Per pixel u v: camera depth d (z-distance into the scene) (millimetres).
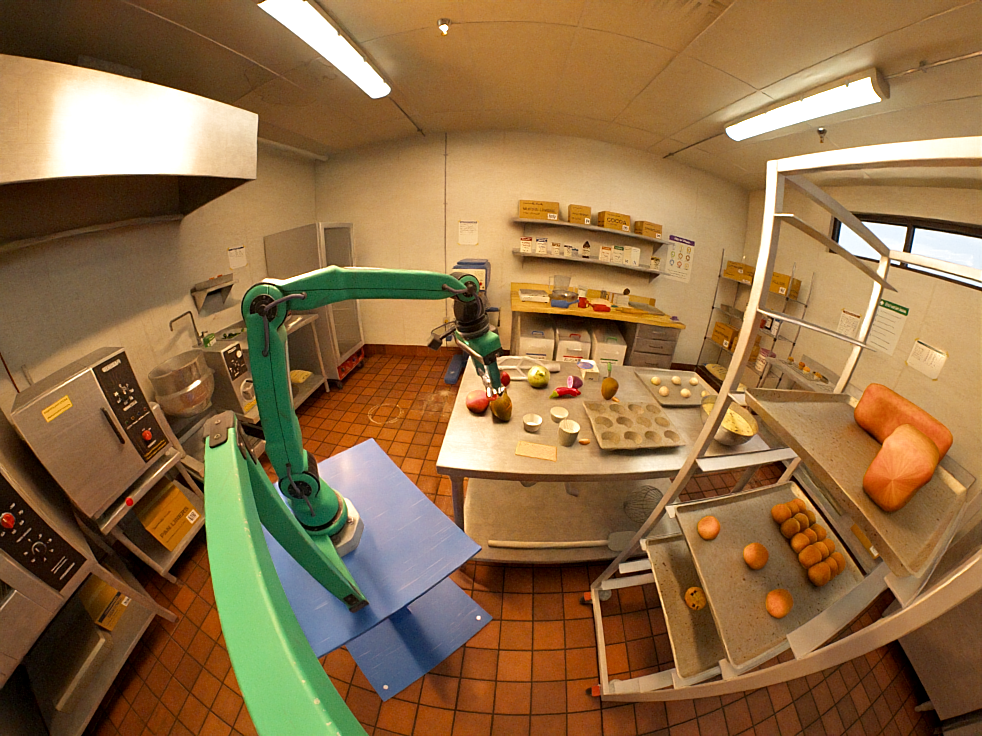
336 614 370
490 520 1253
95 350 595
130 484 563
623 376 1228
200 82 490
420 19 608
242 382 1539
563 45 773
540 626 899
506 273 2994
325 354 2562
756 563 333
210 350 1341
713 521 464
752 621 238
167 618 455
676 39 467
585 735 400
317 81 964
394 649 773
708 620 377
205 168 662
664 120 1297
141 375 979
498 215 2694
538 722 485
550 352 2573
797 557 304
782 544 359
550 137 2183
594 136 2024
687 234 2410
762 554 334
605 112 1472
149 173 405
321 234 2009
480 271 2348
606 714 463
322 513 464
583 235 2672
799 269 1447
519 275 2987
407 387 2877
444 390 2836
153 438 740
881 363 618
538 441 838
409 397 2705
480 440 845
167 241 1030
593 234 2648
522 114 1779
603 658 615
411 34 716
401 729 449
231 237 1651
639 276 2776
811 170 143
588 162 2260
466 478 1803
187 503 905
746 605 276
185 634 473
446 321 3258
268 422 354
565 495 1377
